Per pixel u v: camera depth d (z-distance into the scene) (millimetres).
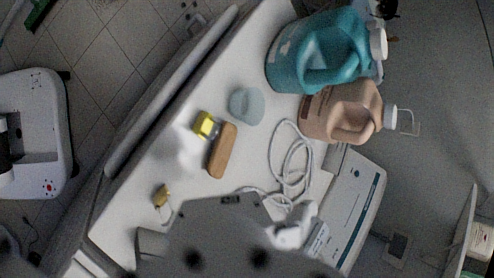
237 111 440
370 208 457
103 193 463
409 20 769
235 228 85
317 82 324
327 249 486
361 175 530
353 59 266
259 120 461
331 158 534
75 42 1080
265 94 463
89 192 673
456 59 333
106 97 1172
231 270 52
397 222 427
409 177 462
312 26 349
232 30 498
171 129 392
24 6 919
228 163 440
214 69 416
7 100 649
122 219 367
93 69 1133
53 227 1062
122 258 369
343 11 293
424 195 358
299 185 528
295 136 507
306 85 361
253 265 51
